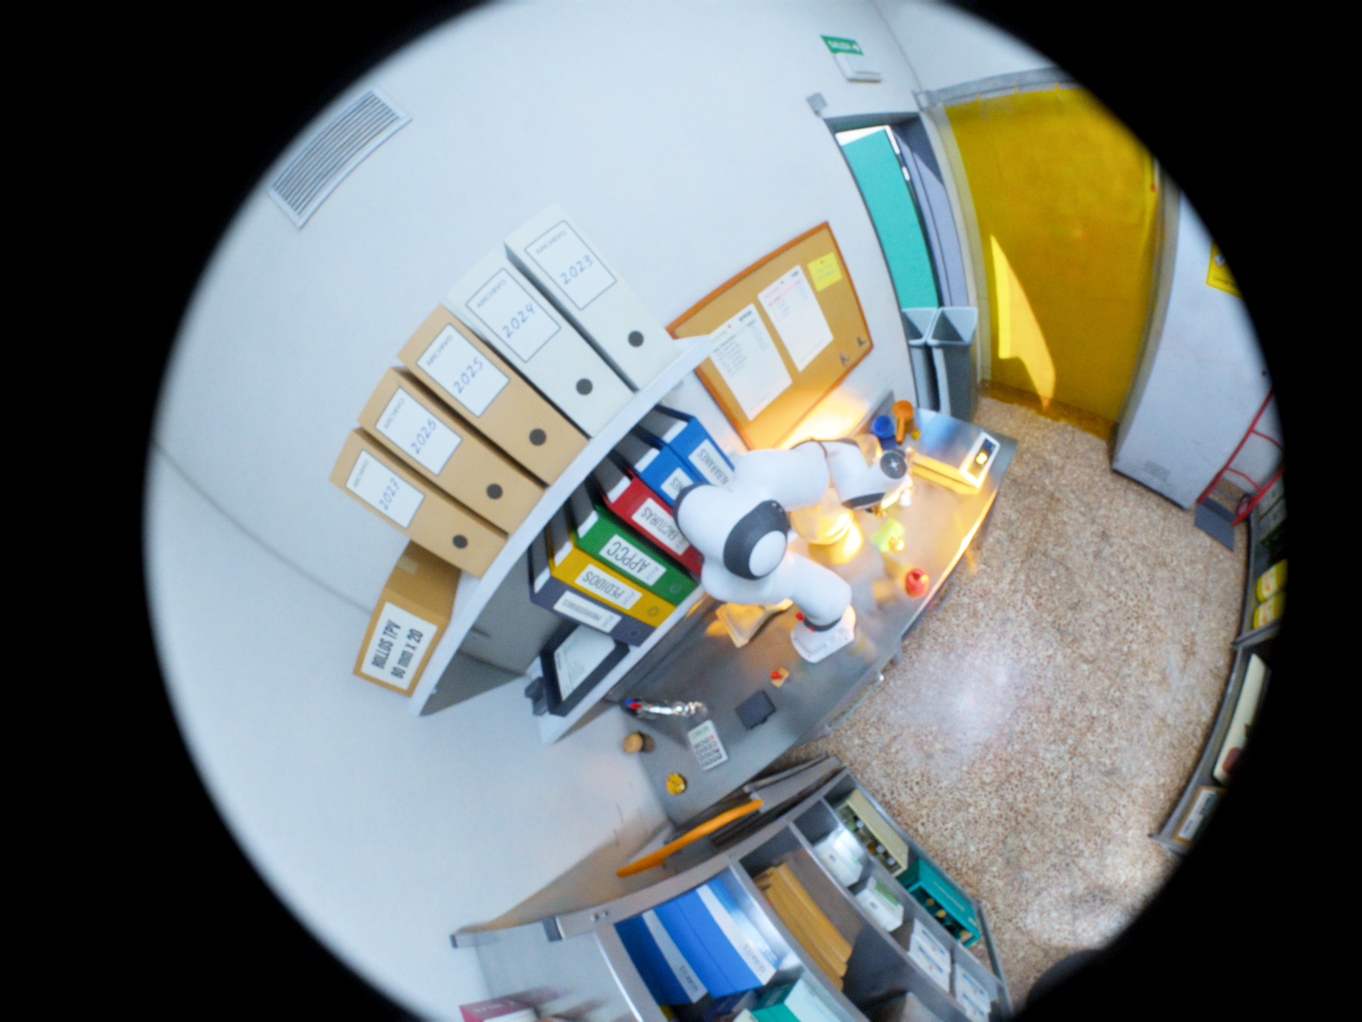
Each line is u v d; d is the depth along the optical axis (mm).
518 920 239
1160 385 448
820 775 961
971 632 1246
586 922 148
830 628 820
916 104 462
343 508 426
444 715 550
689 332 710
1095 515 1005
